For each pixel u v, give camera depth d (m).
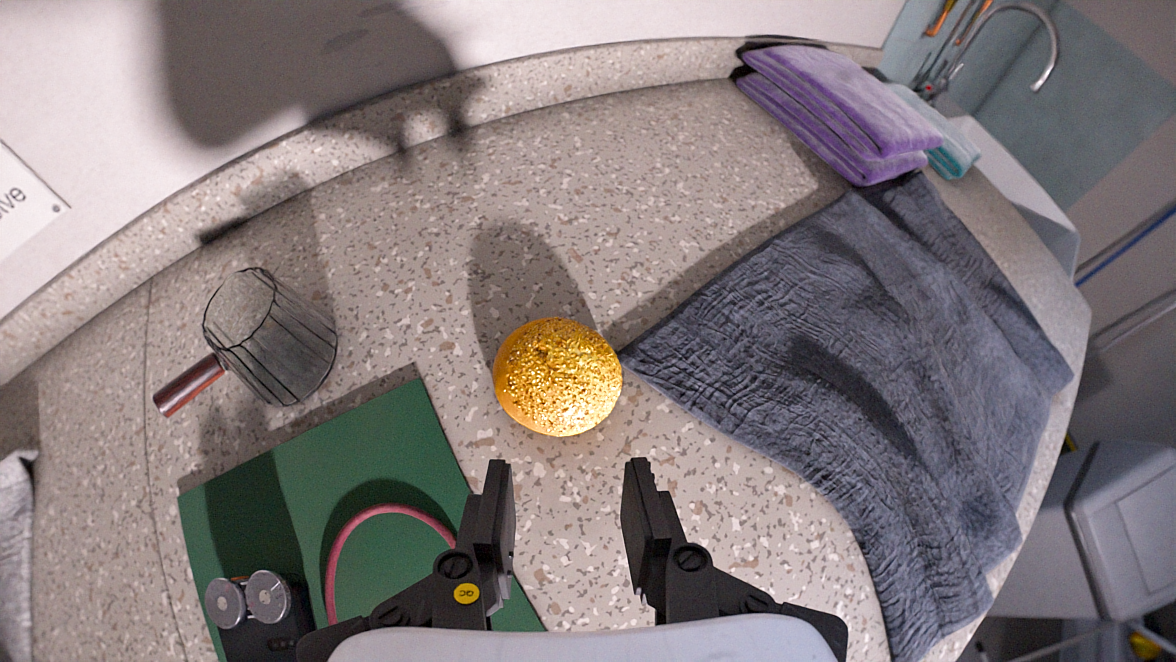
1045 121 0.883
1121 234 0.755
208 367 0.178
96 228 0.198
